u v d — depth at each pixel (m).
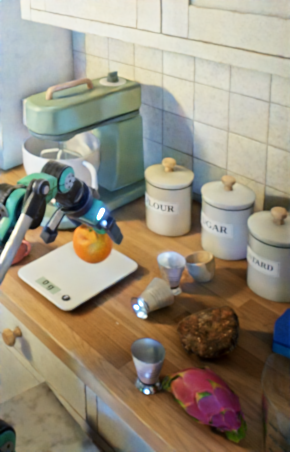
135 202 1.549
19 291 1.236
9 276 1.287
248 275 1.190
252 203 1.259
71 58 1.852
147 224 1.431
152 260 1.304
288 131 1.272
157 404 0.942
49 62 1.805
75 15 1.297
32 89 1.787
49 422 1.046
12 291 1.238
